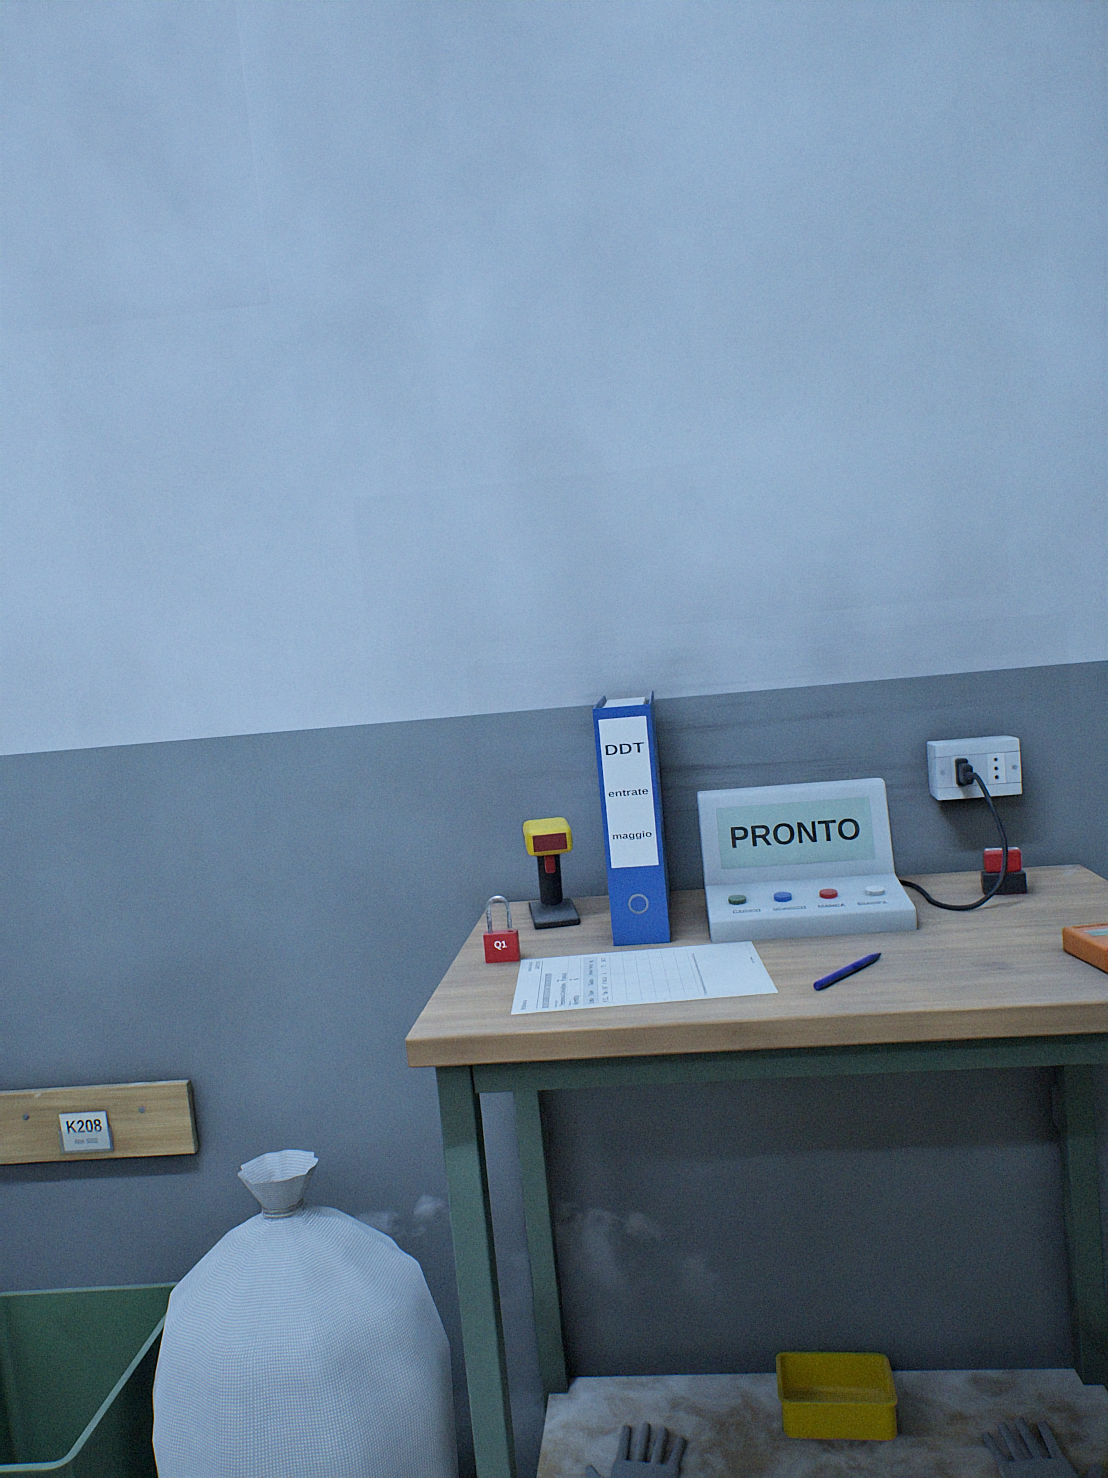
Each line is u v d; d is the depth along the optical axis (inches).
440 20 67.12
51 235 70.62
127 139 69.56
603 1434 68.58
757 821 63.86
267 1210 64.38
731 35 65.71
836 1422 66.22
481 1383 52.07
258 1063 75.19
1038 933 55.53
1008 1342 72.39
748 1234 73.26
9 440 72.26
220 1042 75.28
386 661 71.50
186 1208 76.77
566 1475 65.62
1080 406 66.06
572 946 60.62
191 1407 60.73
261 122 68.70
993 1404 68.25
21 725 74.22
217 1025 75.17
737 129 66.21
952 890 64.94
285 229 69.24
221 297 70.04
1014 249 65.50
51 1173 77.42
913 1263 72.43
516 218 67.89
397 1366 61.96
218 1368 59.71
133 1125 75.46
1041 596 67.37
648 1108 73.00
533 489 69.49
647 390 68.23
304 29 67.90
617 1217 73.98
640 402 68.34
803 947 56.67
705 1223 73.45
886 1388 69.41
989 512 67.14
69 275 70.78
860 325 66.71
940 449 67.02
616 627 69.91
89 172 69.99
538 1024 49.11
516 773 71.48
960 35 64.60
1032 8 64.12
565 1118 73.60
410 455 69.98
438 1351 66.08
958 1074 70.87
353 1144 75.16
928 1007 46.91
